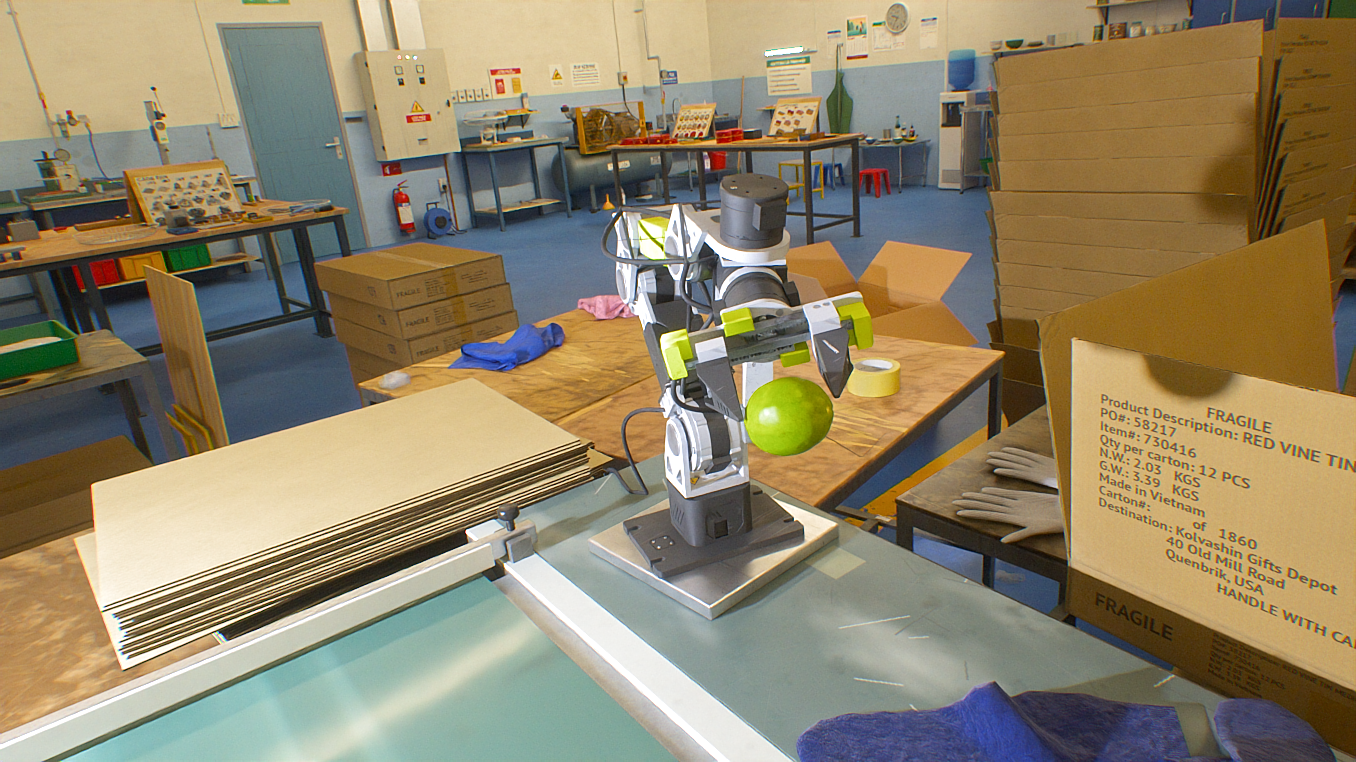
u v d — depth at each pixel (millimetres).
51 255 3608
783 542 929
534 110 9075
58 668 1026
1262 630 772
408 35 8097
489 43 8788
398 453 1183
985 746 638
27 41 6219
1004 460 1330
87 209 6661
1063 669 727
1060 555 1076
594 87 9812
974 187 8779
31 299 6521
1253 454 720
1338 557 692
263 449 1240
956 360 1812
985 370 1766
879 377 1630
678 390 893
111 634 926
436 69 8188
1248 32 1948
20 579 1244
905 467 2777
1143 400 788
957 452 2850
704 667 768
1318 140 2143
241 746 729
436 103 8253
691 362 645
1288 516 714
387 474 1117
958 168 8566
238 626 975
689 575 883
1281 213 2070
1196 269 1068
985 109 7954
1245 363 1143
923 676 733
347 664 825
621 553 936
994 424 1908
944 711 676
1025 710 674
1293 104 2019
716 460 884
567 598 893
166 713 778
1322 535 696
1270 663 780
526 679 781
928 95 8924
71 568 1263
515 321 3090
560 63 9431
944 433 3006
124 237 3990
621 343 2146
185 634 905
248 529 1000
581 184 9293
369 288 2839
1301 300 1227
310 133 7721
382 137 7959
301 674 816
